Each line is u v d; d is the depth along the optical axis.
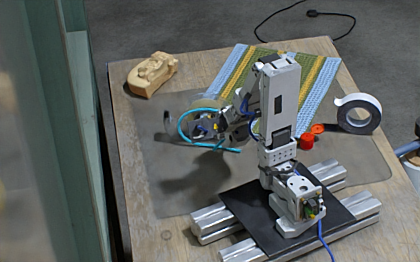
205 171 1.377
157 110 1.524
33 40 0.694
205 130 1.225
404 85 3.067
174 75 1.618
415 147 1.876
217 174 1.370
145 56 3.297
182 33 3.434
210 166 1.387
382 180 1.343
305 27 3.439
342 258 1.206
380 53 3.254
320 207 1.149
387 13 3.510
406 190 1.321
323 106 1.516
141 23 3.515
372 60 3.214
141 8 3.623
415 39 3.330
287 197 1.175
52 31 0.691
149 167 1.391
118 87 1.591
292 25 3.456
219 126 1.260
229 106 1.300
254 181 1.279
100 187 1.205
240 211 1.225
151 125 1.487
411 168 1.902
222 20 3.511
